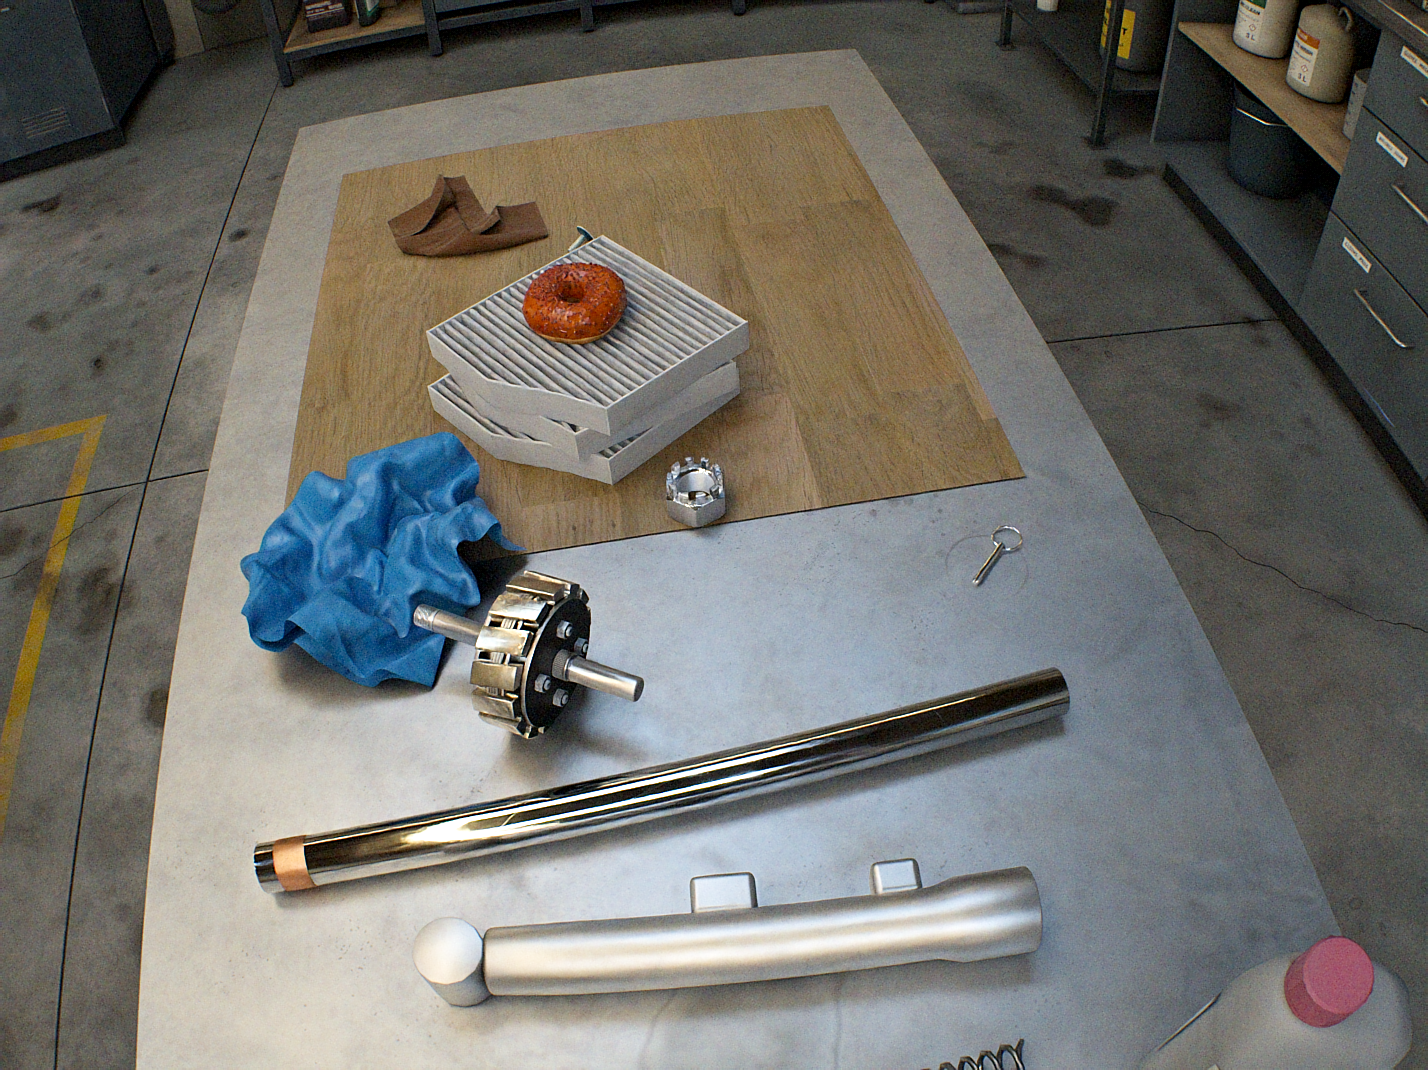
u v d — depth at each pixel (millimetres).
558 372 892
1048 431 936
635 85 1411
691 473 886
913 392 972
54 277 2793
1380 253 1874
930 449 924
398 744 755
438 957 600
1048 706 723
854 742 706
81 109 3135
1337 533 1949
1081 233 2632
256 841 704
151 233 2892
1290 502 2007
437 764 744
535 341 916
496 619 699
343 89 3421
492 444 925
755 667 789
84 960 1474
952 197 1191
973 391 970
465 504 822
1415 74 1627
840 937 604
